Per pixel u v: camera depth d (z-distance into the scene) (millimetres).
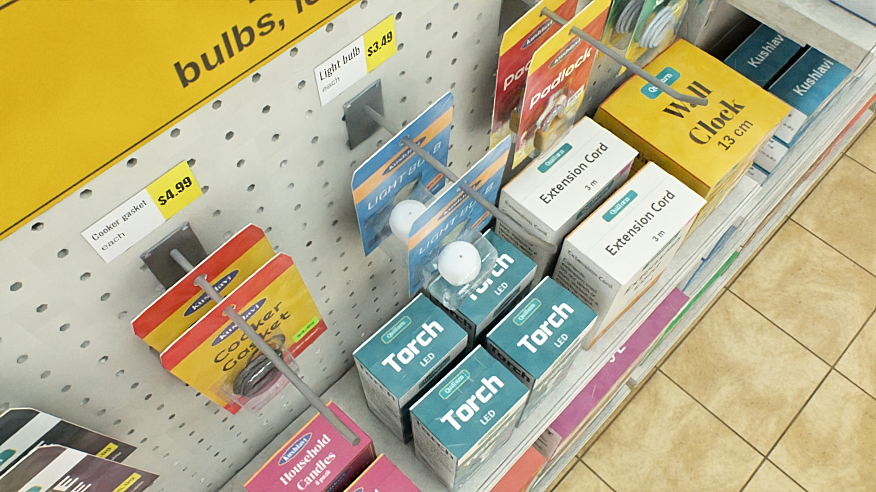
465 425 572
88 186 330
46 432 386
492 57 549
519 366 600
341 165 486
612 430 1655
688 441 1643
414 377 591
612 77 799
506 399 582
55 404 419
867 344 1762
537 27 514
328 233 535
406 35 444
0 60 259
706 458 1625
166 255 403
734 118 746
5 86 267
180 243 406
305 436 562
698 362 1737
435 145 499
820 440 1646
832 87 858
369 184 457
